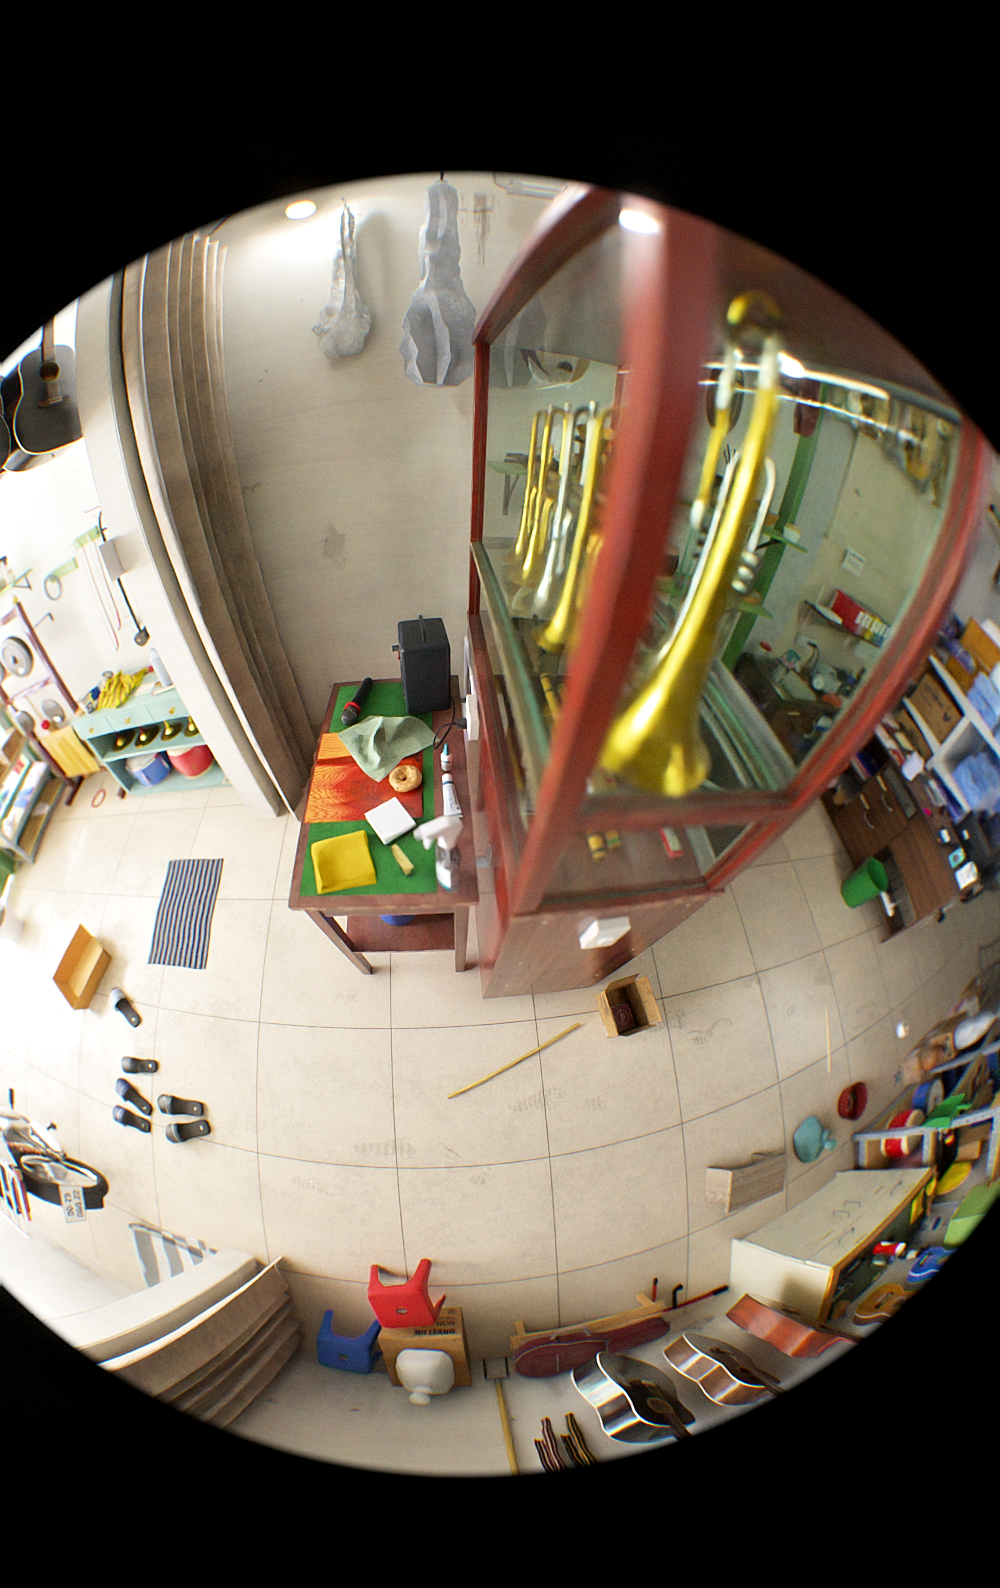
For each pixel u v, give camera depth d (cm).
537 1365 41.7
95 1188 65.1
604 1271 83.2
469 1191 110.4
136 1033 133.3
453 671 208.1
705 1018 147.5
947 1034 86.5
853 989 143.9
